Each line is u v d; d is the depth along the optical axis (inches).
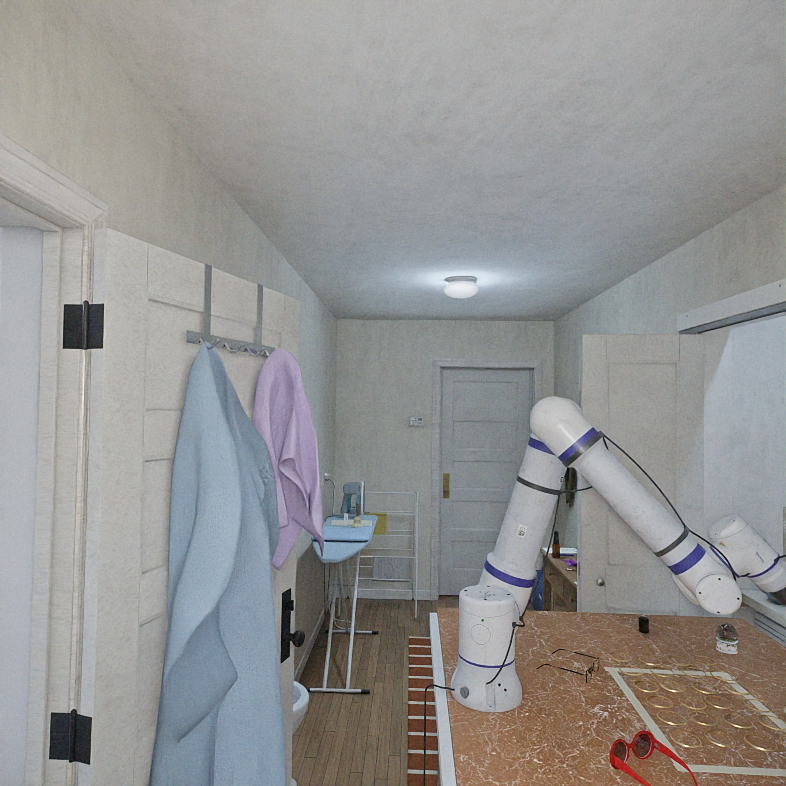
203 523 48.40
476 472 198.12
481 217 89.11
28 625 44.46
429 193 79.40
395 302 163.13
